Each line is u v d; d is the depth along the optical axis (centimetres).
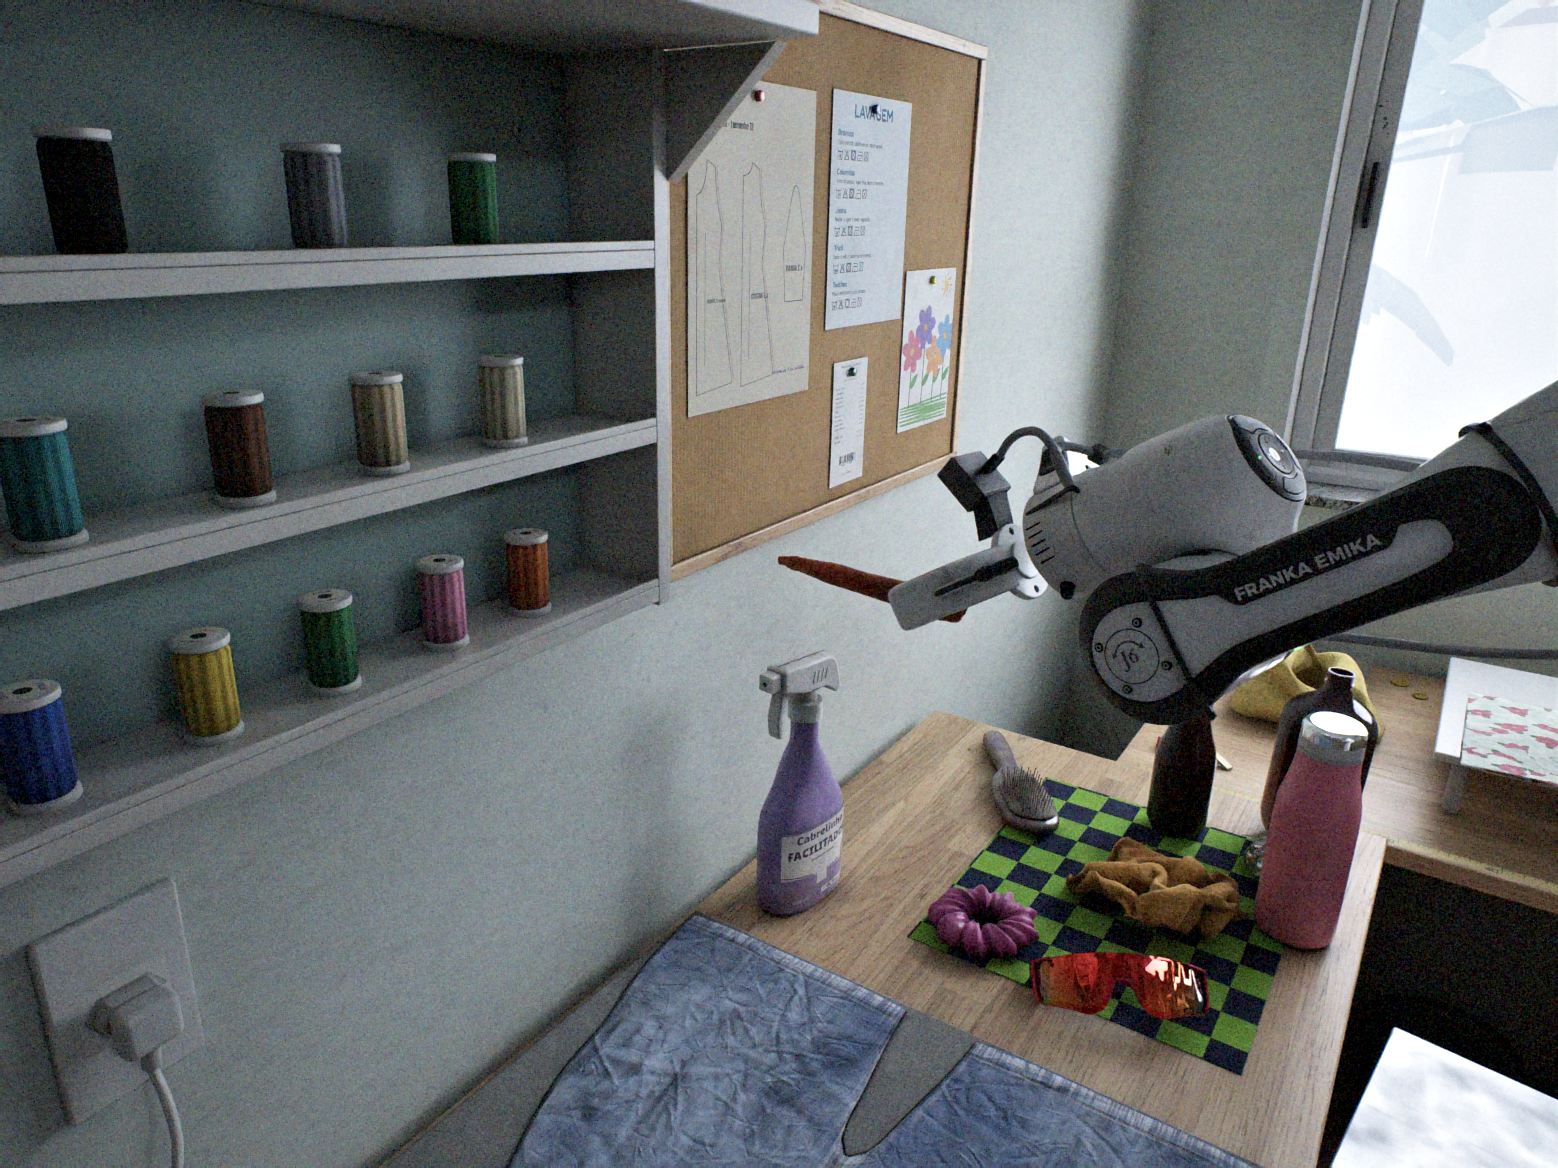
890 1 106.3
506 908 85.6
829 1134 77.8
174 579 57.0
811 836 102.3
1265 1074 85.7
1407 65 164.8
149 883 60.2
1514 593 165.0
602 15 56.8
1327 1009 92.8
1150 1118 79.0
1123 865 105.1
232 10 53.7
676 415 89.1
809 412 106.5
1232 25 166.6
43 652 52.3
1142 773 131.7
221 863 63.7
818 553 116.3
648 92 68.8
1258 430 70.2
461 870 80.6
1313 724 95.6
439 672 63.5
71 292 43.2
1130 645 65.8
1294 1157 78.3
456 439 70.6
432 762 76.0
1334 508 174.3
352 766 70.3
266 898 66.7
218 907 64.1
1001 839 117.3
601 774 92.4
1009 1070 83.4
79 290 43.5
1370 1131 91.1
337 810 70.0
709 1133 77.5
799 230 98.4
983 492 84.5
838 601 122.4
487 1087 81.9
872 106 104.7
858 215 106.6
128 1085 60.6
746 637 107.5
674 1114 79.1
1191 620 63.7
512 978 87.9
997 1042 88.7
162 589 56.6
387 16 57.9
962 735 140.8
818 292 103.5
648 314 73.5
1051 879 110.3
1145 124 177.3
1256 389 178.1
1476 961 181.8
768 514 103.9
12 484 45.8
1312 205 166.8
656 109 69.2
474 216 62.6
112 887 58.5
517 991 88.8
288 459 61.1
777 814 101.1
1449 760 127.9
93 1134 60.4
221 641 54.3
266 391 59.2
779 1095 81.0
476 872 82.0
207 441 57.0
